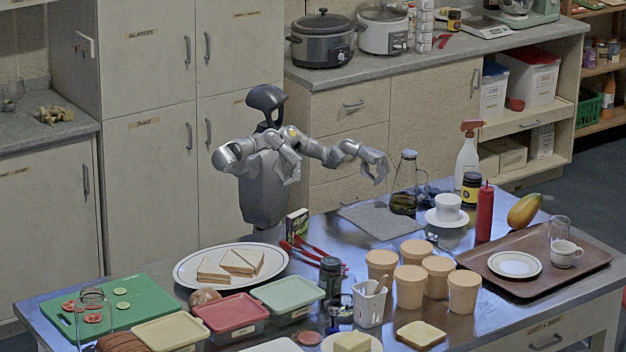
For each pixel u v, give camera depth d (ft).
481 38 19.470
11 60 16.520
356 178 18.512
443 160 19.498
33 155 15.493
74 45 16.015
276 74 17.192
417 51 18.686
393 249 12.682
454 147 19.543
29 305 11.450
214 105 16.751
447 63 18.790
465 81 19.162
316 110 17.574
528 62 20.513
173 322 10.860
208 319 10.924
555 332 11.989
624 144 23.308
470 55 18.951
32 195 15.691
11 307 16.091
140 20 15.575
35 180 15.640
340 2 19.587
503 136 21.491
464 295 11.368
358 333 10.887
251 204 13.380
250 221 13.586
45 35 16.701
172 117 16.410
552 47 21.232
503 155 20.768
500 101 20.315
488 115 20.272
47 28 16.680
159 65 15.993
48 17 16.603
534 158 21.532
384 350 10.880
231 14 16.378
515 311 11.545
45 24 16.639
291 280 11.616
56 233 16.117
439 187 14.129
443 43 18.945
